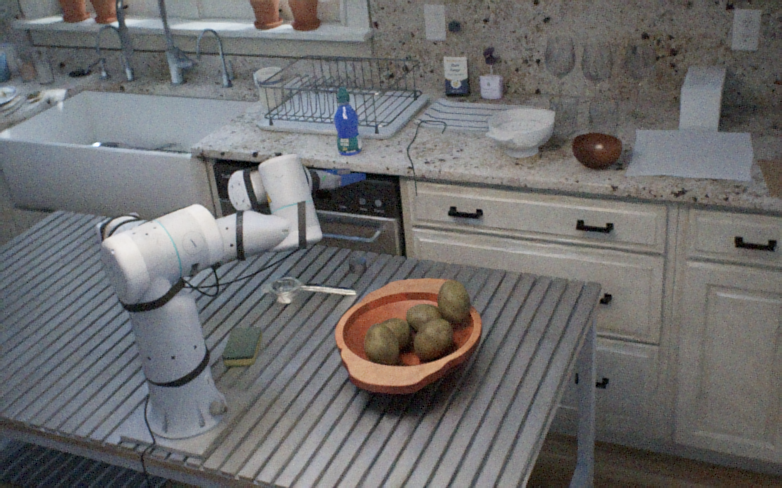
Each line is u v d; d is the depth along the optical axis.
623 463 2.711
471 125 2.687
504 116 2.542
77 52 3.558
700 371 2.445
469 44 2.908
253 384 1.948
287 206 2.077
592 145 2.409
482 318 2.095
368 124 2.687
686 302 2.359
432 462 1.689
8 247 2.628
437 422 1.790
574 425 2.815
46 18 3.535
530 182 2.353
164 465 1.783
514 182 2.371
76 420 1.893
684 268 2.340
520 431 1.761
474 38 2.892
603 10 2.694
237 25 3.201
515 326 2.055
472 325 1.950
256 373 1.983
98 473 2.863
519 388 1.877
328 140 2.698
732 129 2.512
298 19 3.056
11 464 2.935
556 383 1.862
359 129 2.745
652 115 2.652
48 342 2.165
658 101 2.747
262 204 2.155
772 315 2.285
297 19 3.058
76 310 2.288
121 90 3.373
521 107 2.781
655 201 2.285
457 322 1.947
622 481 2.647
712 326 2.372
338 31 3.021
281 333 2.112
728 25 2.579
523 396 1.835
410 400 1.861
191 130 3.324
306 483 1.669
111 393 1.966
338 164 2.562
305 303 2.232
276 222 2.075
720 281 2.295
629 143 2.489
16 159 3.054
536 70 2.862
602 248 2.405
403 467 1.684
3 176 3.185
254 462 1.731
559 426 2.840
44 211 3.180
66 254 2.565
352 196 2.598
